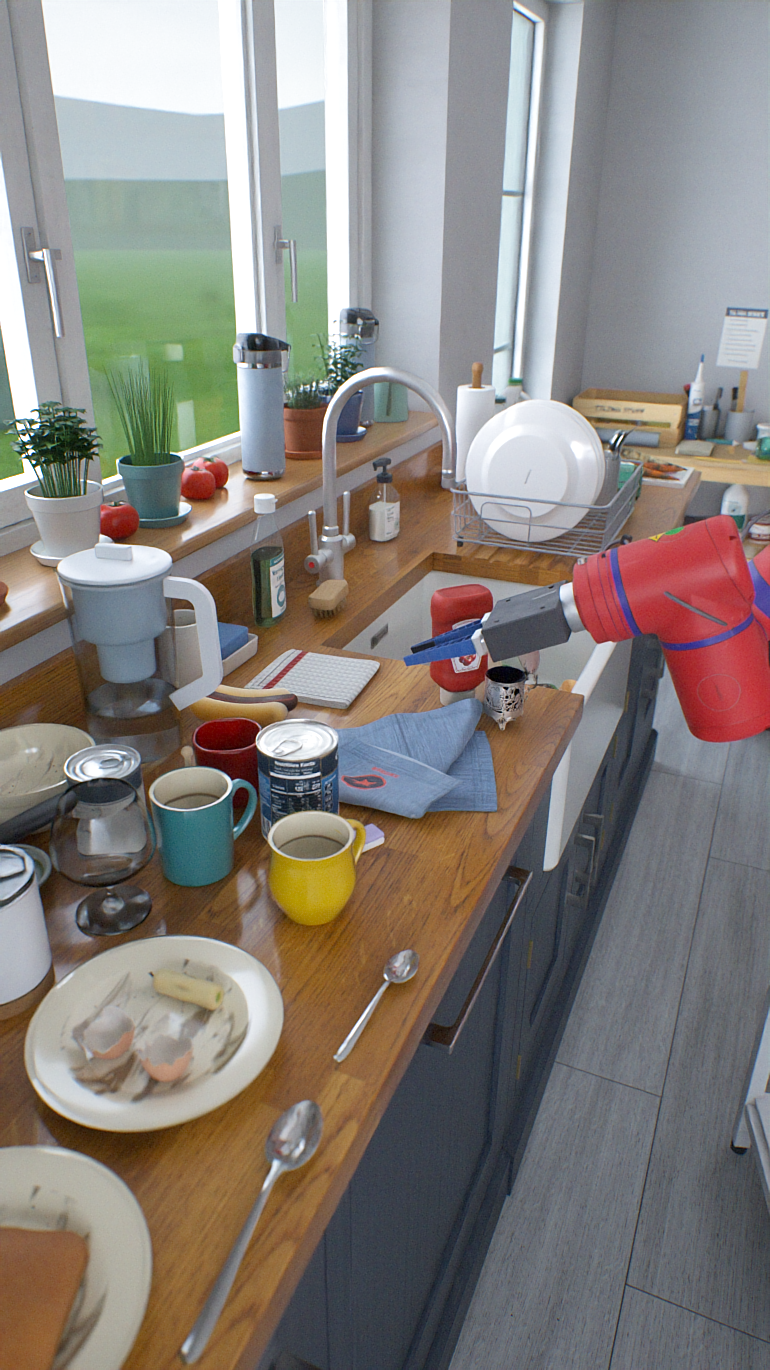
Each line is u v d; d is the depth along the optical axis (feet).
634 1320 4.724
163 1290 1.941
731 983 6.815
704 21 10.489
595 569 3.279
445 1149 3.873
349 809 3.527
